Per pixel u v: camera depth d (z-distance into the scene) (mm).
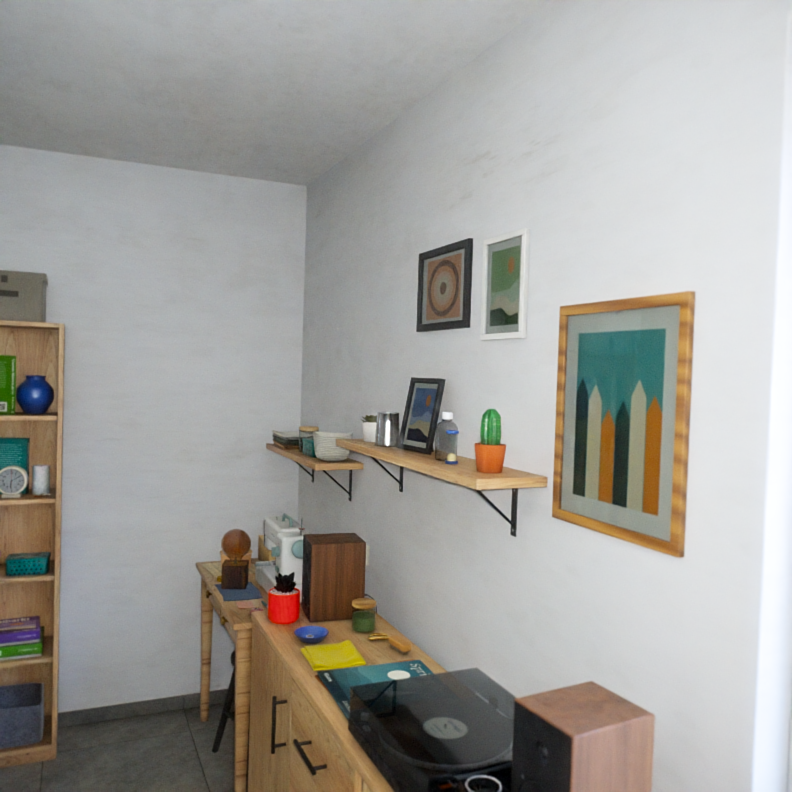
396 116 2660
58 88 2493
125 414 3403
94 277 3327
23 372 3195
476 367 2109
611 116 1593
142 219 3399
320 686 2000
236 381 3603
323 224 3444
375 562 2783
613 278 1578
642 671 1478
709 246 1340
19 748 3001
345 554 2528
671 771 1402
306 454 3101
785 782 1268
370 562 2830
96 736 3271
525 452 1873
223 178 3539
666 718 1416
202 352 3532
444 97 2324
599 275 1620
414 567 2467
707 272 1343
